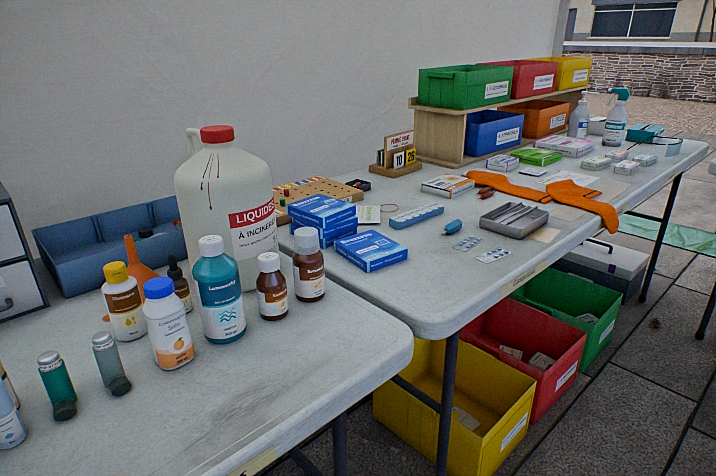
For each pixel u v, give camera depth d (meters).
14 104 0.959
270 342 0.694
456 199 1.267
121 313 0.676
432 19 1.759
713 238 2.696
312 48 1.427
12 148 0.978
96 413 0.568
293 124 1.463
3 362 0.659
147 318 0.606
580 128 1.864
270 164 1.448
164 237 0.904
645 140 1.808
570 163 1.589
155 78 1.137
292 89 1.421
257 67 1.319
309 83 1.458
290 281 0.862
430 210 1.133
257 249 0.807
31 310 0.774
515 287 0.895
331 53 1.482
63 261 0.941
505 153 1.728
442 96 1.516
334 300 0.800
